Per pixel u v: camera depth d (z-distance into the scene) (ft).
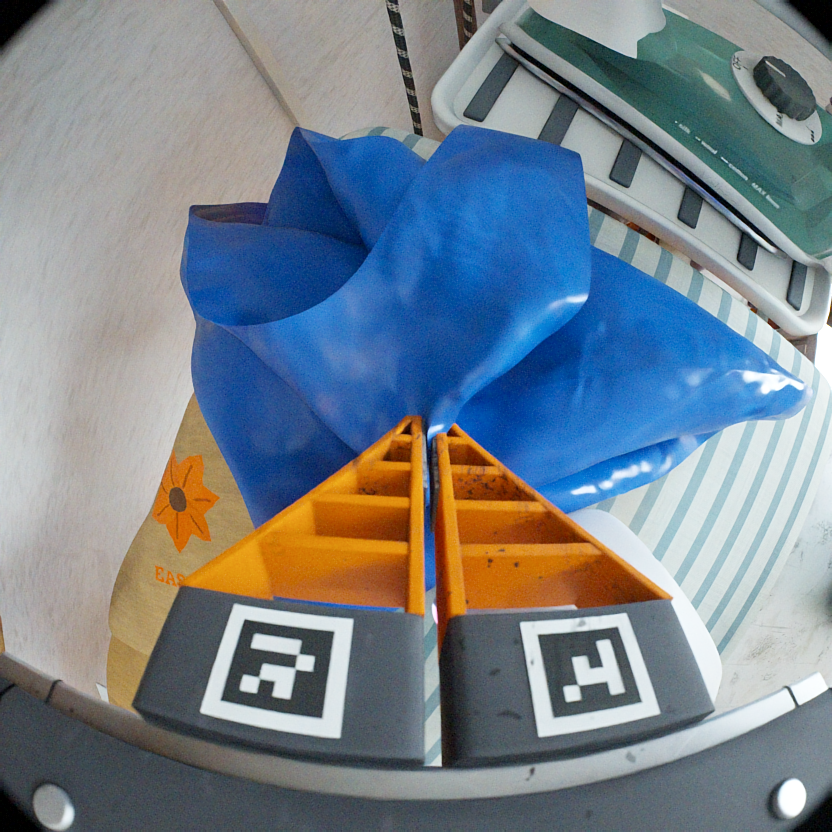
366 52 1.334
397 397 0.410
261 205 0.845
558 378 0.415
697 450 0.604
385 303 0.401
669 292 0.458
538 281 0.344
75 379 0.947
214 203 1.173
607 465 0.481
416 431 0.342
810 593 0.854
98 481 1.210
